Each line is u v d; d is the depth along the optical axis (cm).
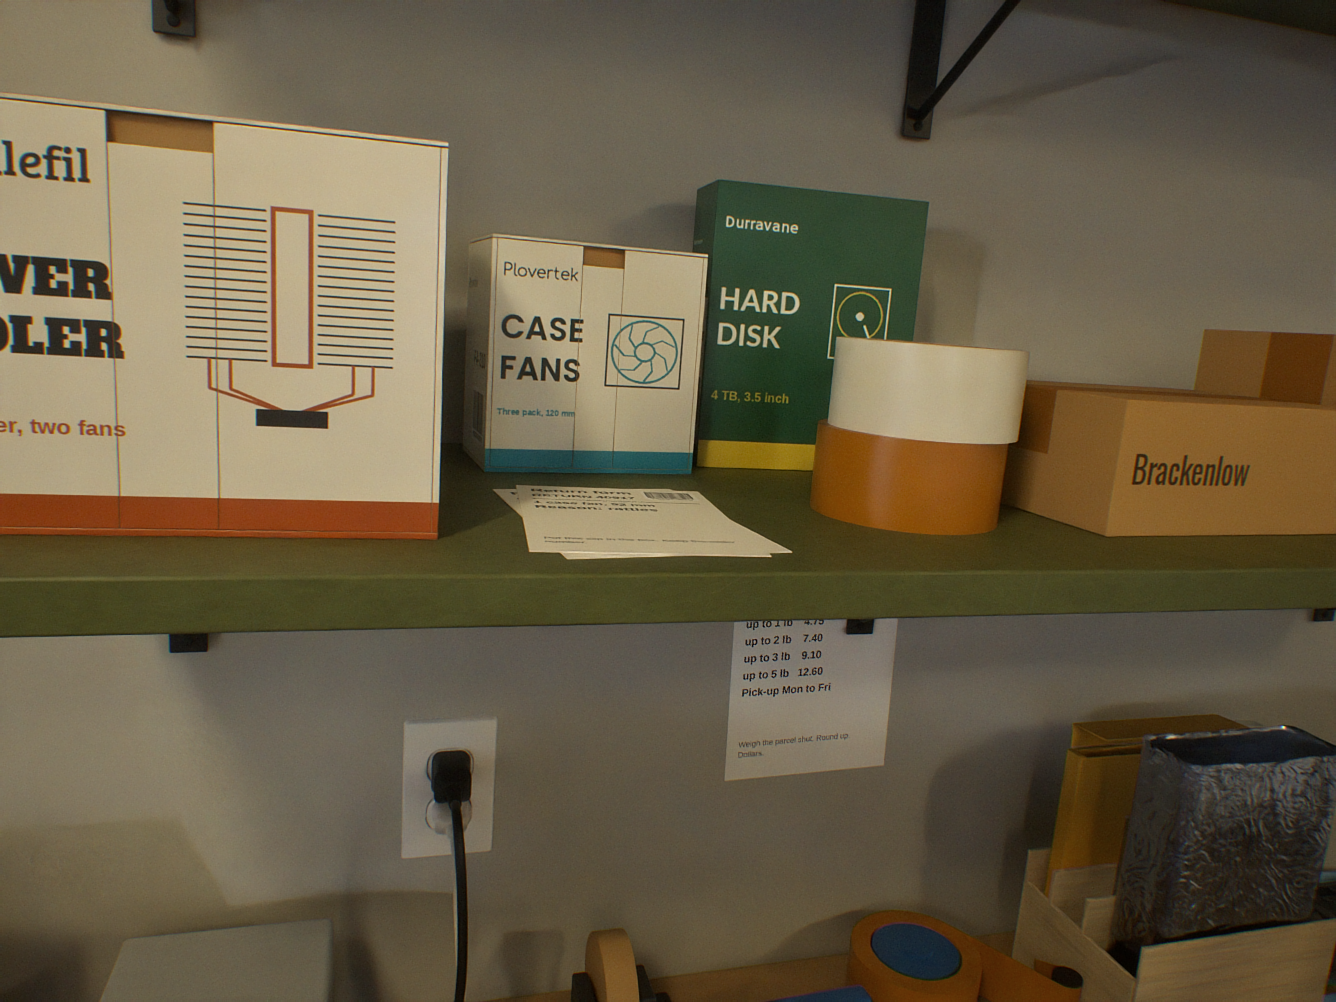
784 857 85.2
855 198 65.0
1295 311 88.8
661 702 78.8
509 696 75.0
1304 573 48.5
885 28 72.6
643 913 82.3
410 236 38.6
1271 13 78.8
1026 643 87.9
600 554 40.6
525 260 56.8
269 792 71.3
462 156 66.1
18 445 36.6
